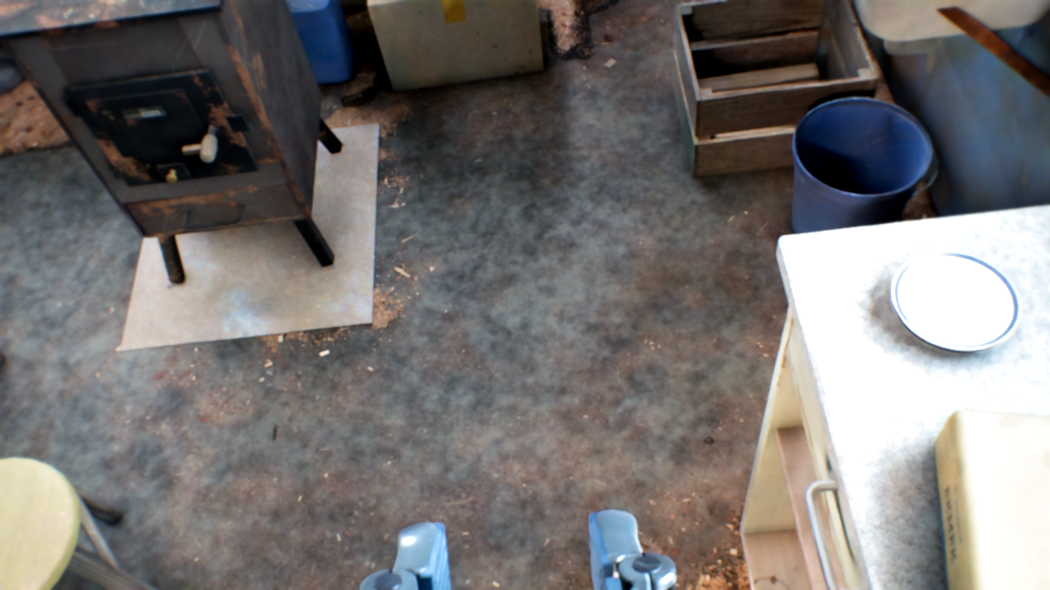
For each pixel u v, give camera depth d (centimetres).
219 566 169.2
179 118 165.0
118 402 191.1
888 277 85.5
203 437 184.4
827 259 87.3
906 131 180.2
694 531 163.1
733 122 193.8
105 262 212.4
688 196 204.3
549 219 205.1
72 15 148.8
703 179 206.5
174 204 185.5
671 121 217.1
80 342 200.7
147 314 202.5
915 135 178.2
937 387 79.0
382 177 217.5
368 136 224.9
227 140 170.4
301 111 192.4
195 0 147.4
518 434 177.2
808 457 116.4
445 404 182.5
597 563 25.5
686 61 196.3
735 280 190.9
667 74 225.7
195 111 164.2
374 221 209.9
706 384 178.6
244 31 161.5
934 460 74.2
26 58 154.1
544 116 222.5
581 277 195.6
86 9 149.2
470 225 206.6
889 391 79.3
